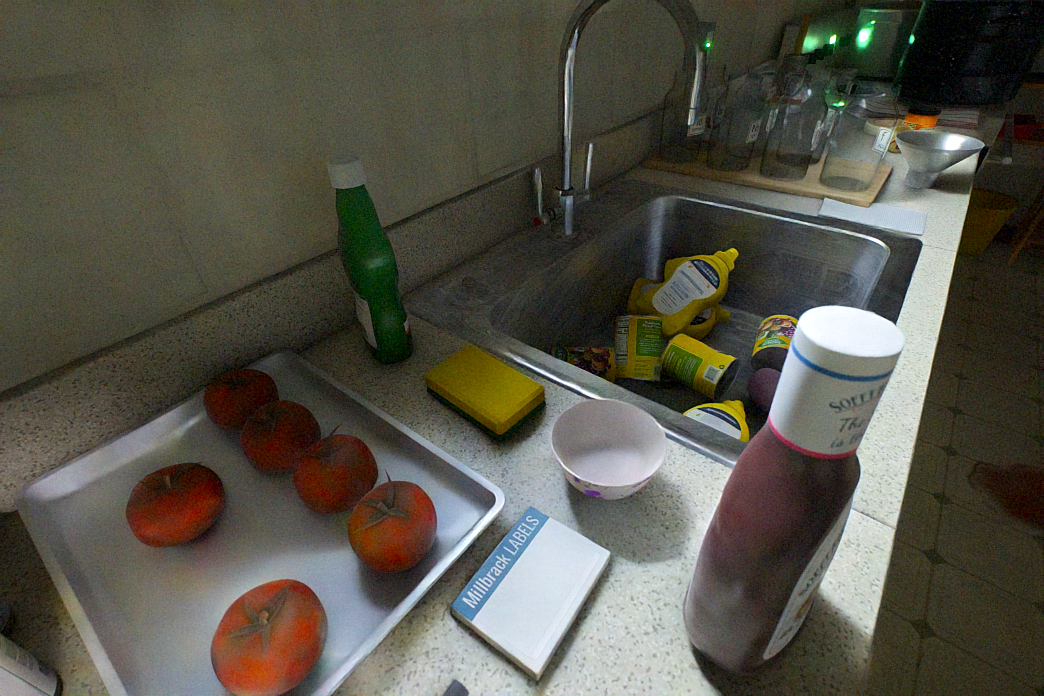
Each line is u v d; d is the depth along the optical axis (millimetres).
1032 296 2291
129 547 401
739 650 284
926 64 1490
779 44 1676
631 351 784
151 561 390
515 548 380
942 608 1209
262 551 394
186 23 419
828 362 206
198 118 451
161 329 478
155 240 458
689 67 587
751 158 1116
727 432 676
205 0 424
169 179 450
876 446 464
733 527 255
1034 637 1152
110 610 359
